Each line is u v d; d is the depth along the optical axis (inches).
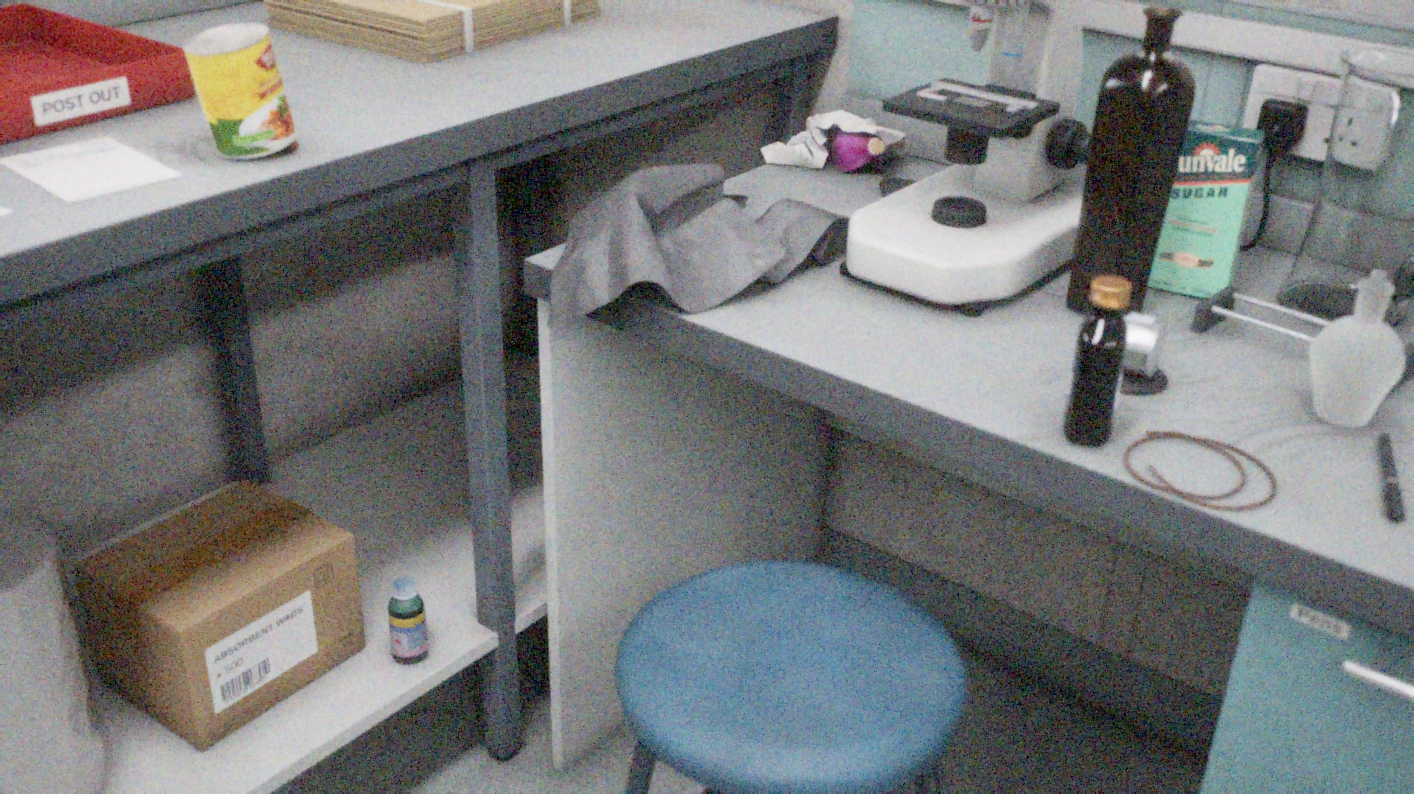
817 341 53.71
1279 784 47.16
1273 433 48.21
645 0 76.42
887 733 47.96
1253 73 61.93
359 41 65.84
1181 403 49.99
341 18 65.94
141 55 59.50
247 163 51.13
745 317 55.47
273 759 61.85
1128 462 45.89
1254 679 46.36
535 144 61.73
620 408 67.69
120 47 60.25
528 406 91.09
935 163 72.91
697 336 54.98
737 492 78.76
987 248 56.47
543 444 64.94
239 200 49.00
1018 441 47.26
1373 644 43.27
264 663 63.49
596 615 71.66
